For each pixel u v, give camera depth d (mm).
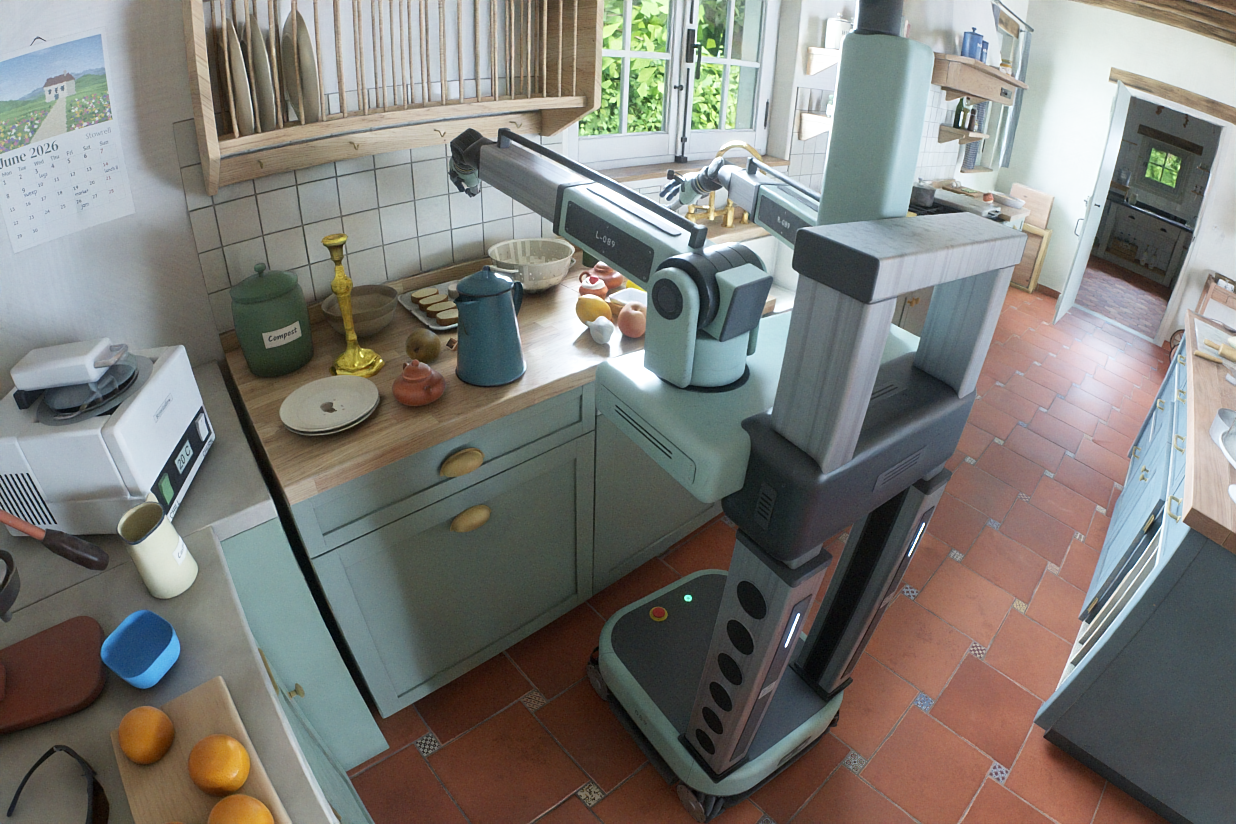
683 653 1413
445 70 1311
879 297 560
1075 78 3784
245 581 912
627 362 890
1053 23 3707
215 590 722
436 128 1399
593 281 1500
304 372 1217
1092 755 1208
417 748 1399
